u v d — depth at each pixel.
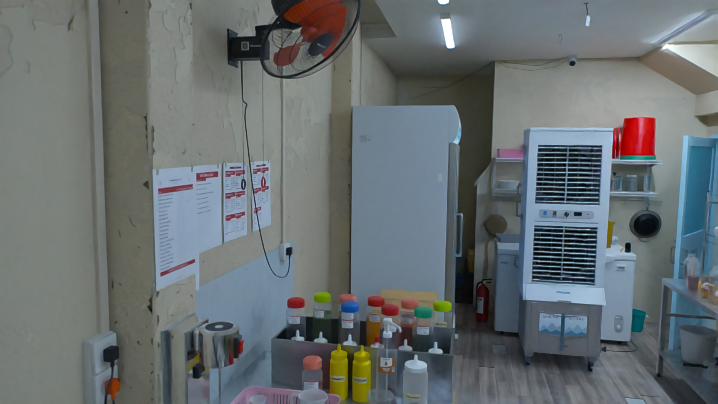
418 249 3.496
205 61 1.882
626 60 5.343
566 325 4.172
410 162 3.453
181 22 1.462
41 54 1.162
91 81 1.303
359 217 3.560
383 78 5.727
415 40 4.670
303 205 3.067
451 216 3.432
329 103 3.551
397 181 3.483
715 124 5.064
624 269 4.733
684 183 4.484
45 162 1.182
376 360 2.062
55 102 1.205
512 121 5.629
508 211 5.724
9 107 1.085
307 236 3.164
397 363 2.045
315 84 3.217
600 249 4.152
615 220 5.506
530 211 4.237
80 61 1.278
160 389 1.417
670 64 4.896
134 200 1.362
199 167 1.857
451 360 2.000
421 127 3.417
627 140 5.156
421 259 3.498
